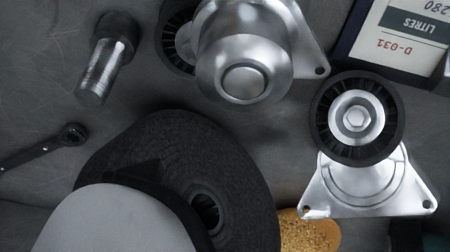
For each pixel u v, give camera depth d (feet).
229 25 0.814
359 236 1.580
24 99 1.333
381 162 1.064
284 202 1.500
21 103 1.347
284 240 1.459
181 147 1.158
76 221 0.420
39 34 1.153
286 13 0.877
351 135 1.024
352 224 1.535
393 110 1.022
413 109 1.151
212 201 1.161
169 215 0.468
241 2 0.858
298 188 1.439
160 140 1.122
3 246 1.632
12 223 1.692
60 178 1.593
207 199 1.163
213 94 0.861
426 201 1.398
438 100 1.119
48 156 1.513
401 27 0.973
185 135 1.186
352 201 1.084
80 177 1.103
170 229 0.453
